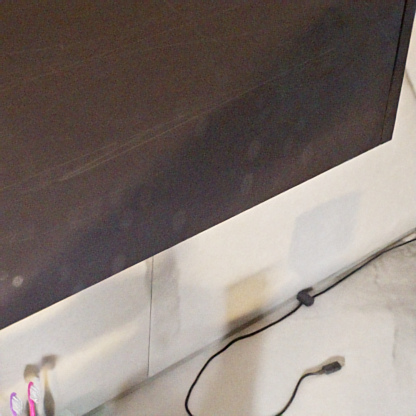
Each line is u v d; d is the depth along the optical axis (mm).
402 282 1886
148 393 1637
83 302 1463
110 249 883
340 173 1744
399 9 996
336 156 1044
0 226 786
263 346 1736
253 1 854
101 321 1510
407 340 1768
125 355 1587
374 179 1826
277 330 1768
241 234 1639
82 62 763
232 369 1690
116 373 1594
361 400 1654
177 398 1633
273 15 879
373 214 1881
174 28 809
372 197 1851
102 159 825
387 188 1871
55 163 793
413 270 1915
